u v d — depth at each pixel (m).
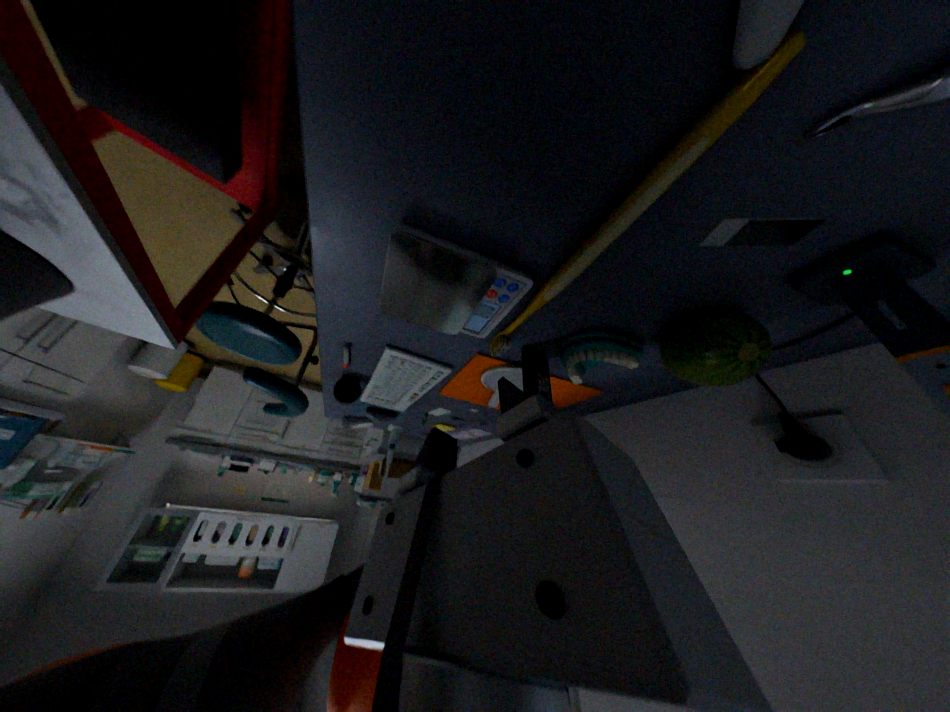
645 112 0.163
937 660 0.239
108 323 0.525
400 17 0.143
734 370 0.263
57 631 1.918
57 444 1.761
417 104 0.174
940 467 0.261
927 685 0.240
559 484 0.065
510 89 0.162
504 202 0.223
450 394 0.641
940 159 0.165
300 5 0.143
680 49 0.140
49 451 1.725
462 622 0.066
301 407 0.898
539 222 0.234
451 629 0.067
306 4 0.143
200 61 0.461
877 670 0.261
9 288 0.347
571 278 0.264
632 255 0.251
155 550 2.096
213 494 2.564
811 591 0.307
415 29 0.146
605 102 0.162
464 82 0.162
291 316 1.723
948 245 0.208
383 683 0.067
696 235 0.227
